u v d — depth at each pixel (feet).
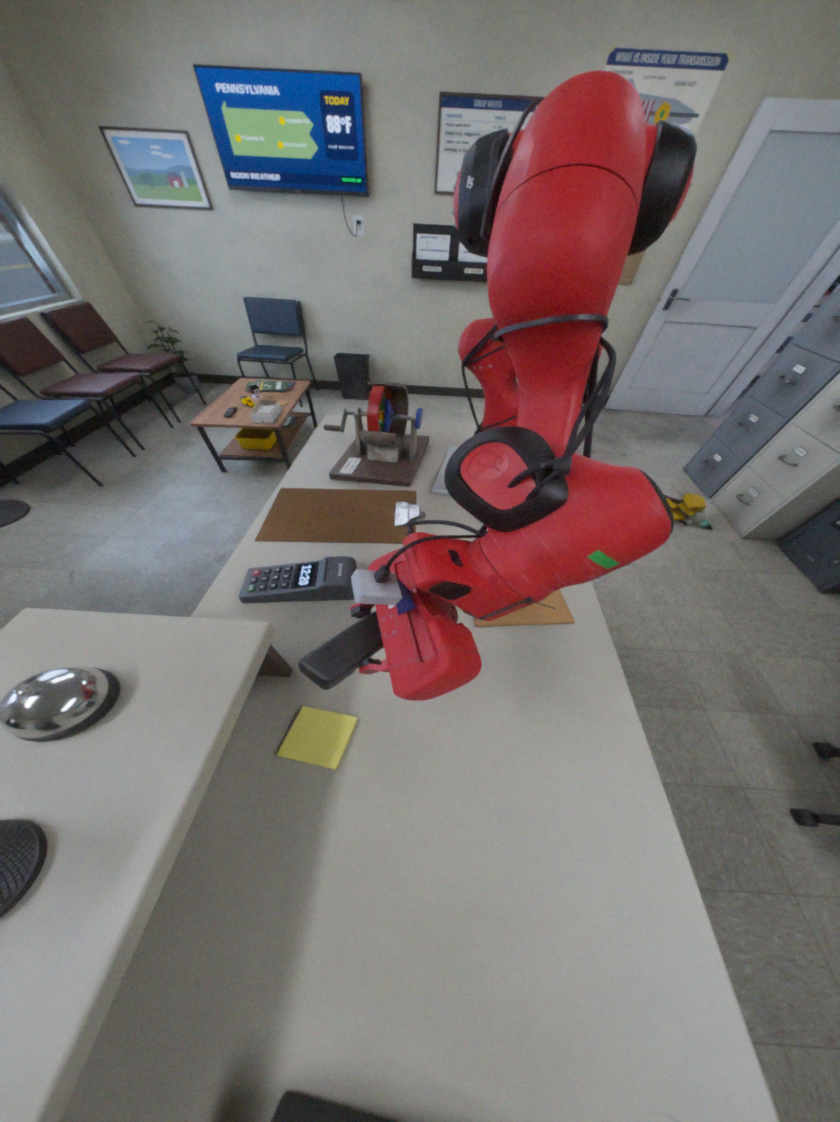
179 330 10.689
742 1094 0.970
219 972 1.089
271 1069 0.971
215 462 8.445
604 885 1.263
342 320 10.245
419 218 8.360
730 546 6.946
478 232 1.239
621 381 10.870
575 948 1.152
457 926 1.178
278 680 1.758
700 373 10.480
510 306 1.013
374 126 7.242
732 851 3.570
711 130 7.074
